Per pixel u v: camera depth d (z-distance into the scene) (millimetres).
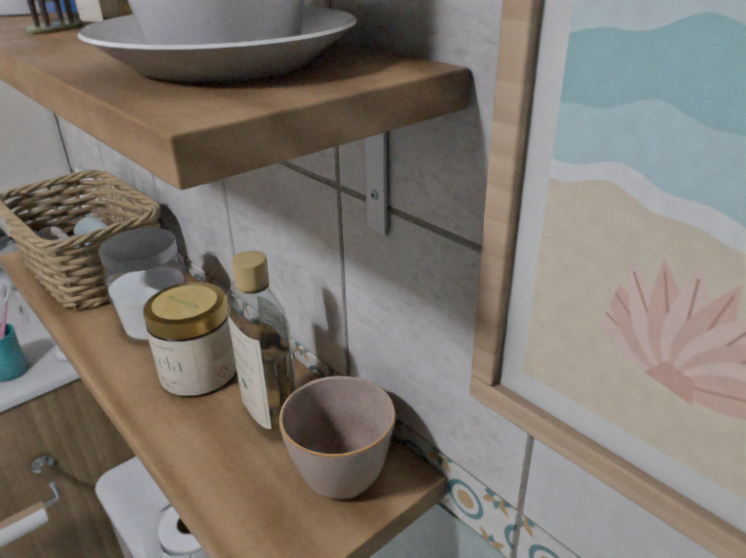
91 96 300
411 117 324
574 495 399
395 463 520
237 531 466
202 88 309
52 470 1309
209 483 506
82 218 888
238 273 481
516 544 470
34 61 381
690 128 254
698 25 238
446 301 430
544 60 295
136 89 310
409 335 479
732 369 275
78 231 841
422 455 526
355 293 517
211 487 502
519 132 312
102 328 705
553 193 316
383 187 431
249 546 454
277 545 454
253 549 452
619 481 339
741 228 252
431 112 333
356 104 296
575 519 406
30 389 1210
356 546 453
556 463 401
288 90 301
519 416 383
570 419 362
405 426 533
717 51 236
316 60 365
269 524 470
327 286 549
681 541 345
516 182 327
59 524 1371
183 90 306
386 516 474
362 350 541
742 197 247
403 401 519
